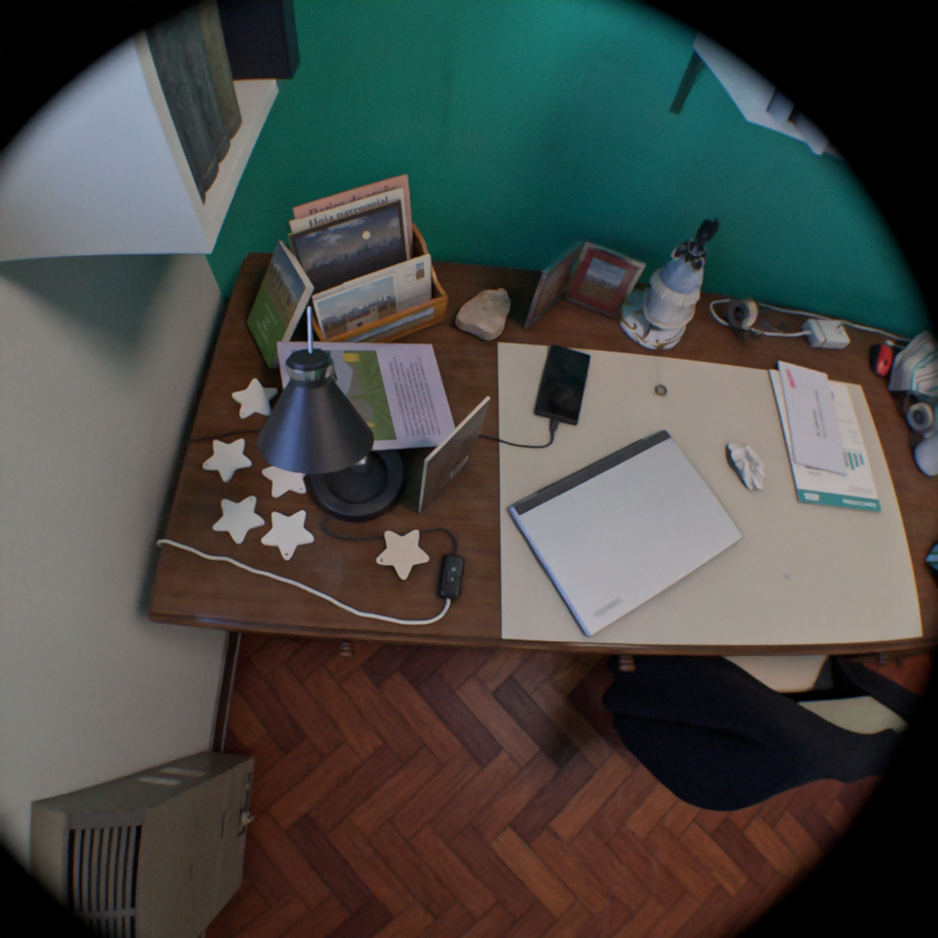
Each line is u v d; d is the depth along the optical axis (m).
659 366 0.872
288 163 0.784
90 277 0.627
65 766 0.620
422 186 0.819
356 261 0.807
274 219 0.896
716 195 0.772
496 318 0.863
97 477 0.695
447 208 0.860
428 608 0.694
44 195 0.365
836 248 0.821
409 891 1.136
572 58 0.596
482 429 0.808
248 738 1.260
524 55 0.600
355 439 0.396
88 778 0.675
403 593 0.700
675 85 0.607
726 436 0.822
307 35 0.585
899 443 0.846
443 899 1.131
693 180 0.753
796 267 0.888
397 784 1.235
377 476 0.762
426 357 0.839
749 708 0.745
